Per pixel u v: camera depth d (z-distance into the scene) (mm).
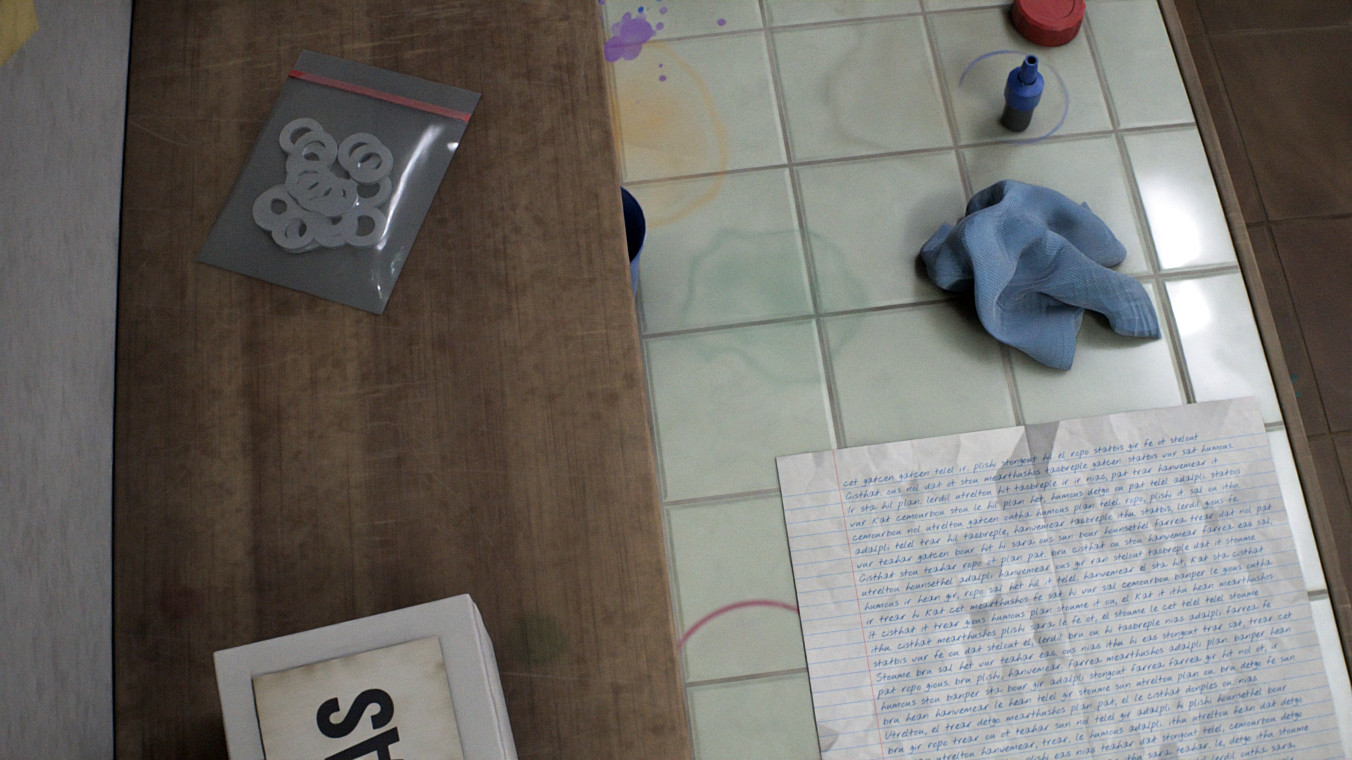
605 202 561
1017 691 923
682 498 976
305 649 449
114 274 553
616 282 548
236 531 515
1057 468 978
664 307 1027
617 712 490
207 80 586
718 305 1027
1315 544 956
